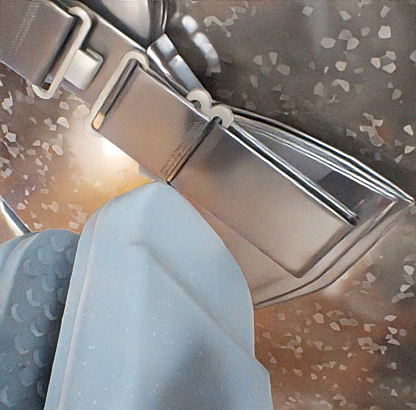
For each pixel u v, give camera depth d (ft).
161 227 0.337
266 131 0.492
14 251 0.364
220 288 0.373
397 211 0.494
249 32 0.491
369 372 0.615
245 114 0.508
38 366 0.338
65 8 0.465
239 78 0.512
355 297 0.578
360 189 0.485
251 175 0.476
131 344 0.268
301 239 0.489
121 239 0.316
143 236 0.321
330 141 0.513
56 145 0.602
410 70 0.467
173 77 0.485
